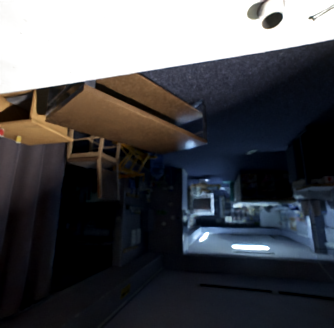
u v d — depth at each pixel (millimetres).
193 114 2000
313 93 1934
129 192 4212
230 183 7571
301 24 310
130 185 4074
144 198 5002
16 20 307
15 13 296
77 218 7061
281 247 7824
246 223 16075
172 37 331
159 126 1568
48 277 2309
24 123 1555
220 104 2139
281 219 11559
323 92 1920
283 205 10069
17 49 360
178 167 5190
